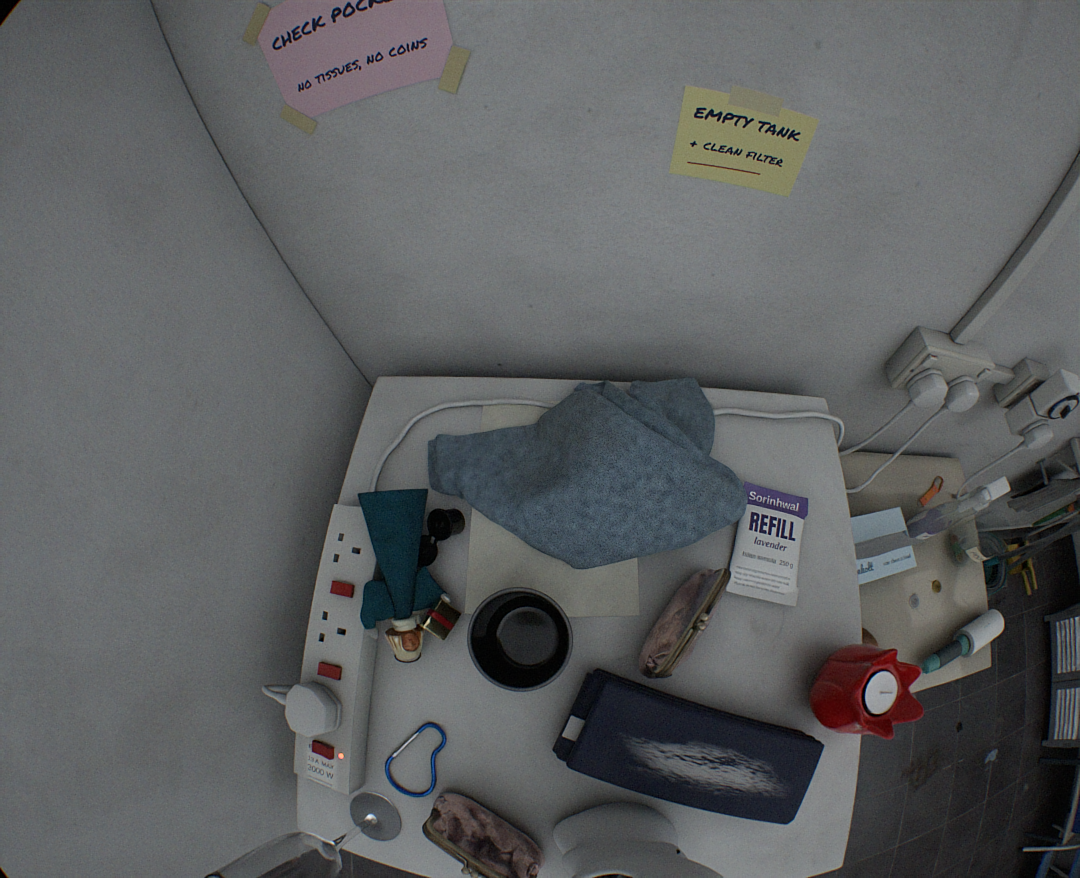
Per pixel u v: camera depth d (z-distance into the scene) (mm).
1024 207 176
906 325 362
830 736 285
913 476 595
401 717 316
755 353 455
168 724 184
